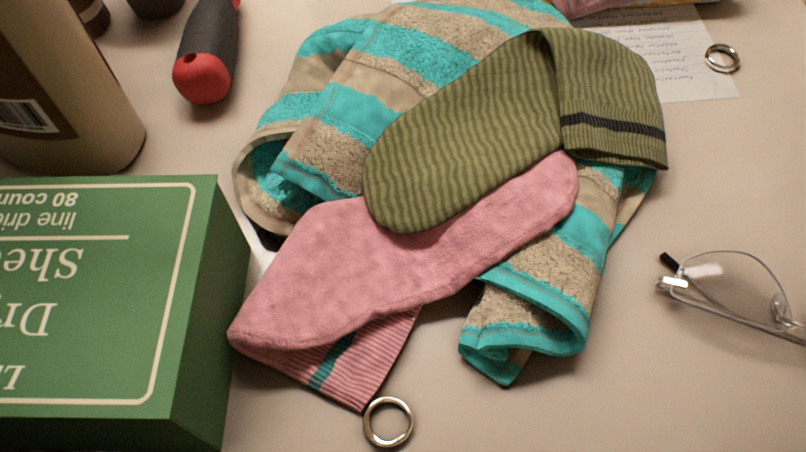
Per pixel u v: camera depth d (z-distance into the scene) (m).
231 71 0.365
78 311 0.230
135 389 0.214
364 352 0.276
